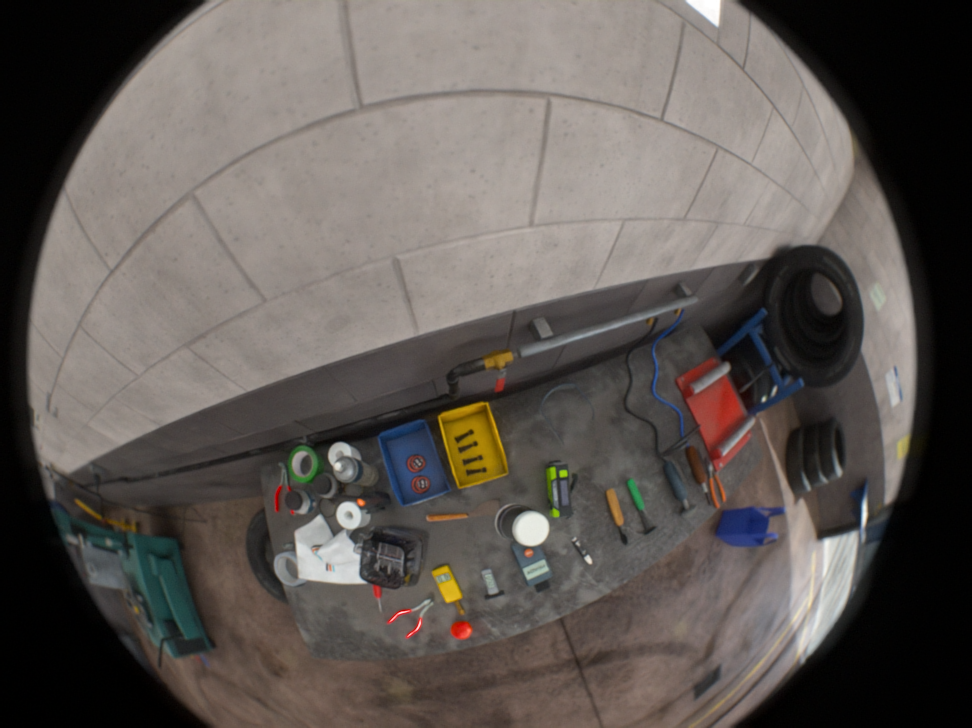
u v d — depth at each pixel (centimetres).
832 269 36.9
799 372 70.2
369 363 54.4
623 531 64.3
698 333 96.8
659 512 65.7
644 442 76.8
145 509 108.6
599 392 85.2
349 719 57.6
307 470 73.2
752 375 108.9
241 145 14.0
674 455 73.9
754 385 108.0
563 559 62.0
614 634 99.0
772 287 79.3
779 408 160.7
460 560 62.9
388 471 67.4
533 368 86.6
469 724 66.0
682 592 105.1
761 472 135.8
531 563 59.9
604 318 72.5
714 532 122.1
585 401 83.9
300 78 11.5
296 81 11.6
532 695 80.0
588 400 79.8
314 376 51.2
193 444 54.7
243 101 10.3
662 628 93.8
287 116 14.3
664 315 87.8
